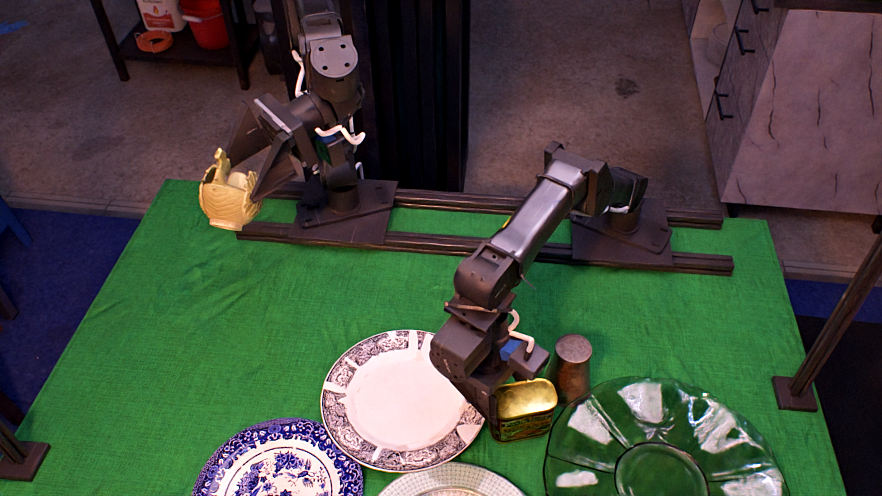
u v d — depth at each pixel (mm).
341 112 989
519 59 3363
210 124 3019
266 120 941
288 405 1170
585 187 1005
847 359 2159
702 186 2722
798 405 1151
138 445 1122
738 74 2432
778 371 1211
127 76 3247
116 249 2505
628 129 2976
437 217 1481
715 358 1230
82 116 3065
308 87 969
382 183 1501
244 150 1011
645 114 3050
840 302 1015
